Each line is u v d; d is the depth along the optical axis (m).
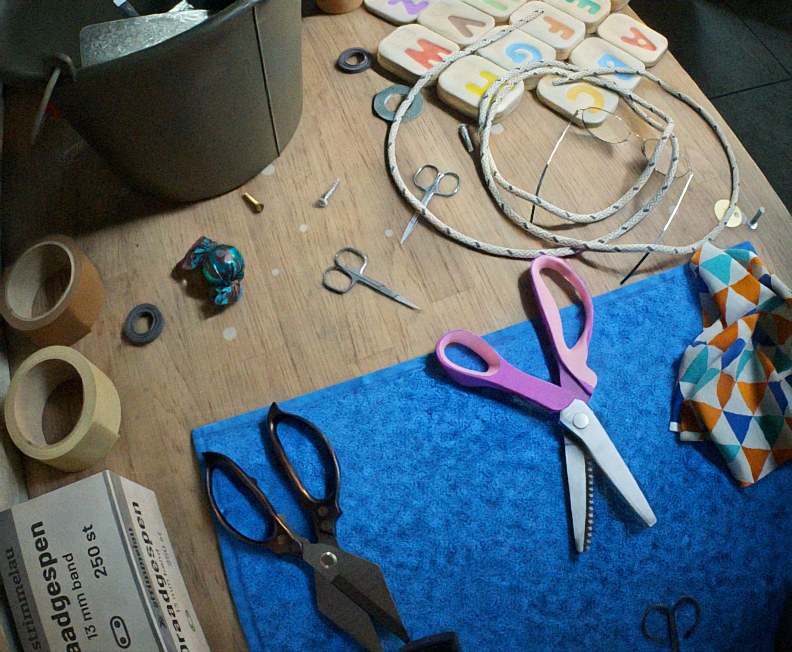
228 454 0.503
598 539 0.462
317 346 0.542
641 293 0.544
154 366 0.541
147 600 0.377
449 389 0.518
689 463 0.480
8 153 0.661
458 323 0.545
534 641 0.433
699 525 0.459
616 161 0.608
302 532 0.476
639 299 0.542
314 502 0.474
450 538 0.469
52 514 0.400
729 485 0.470
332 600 0.447
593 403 0.507
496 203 0.592
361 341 0.542
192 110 0.476
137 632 0.366
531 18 0.665
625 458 0.486
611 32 0.675
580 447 0.487
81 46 0.517
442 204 0.593
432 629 0.441
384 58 0.653
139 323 0.558
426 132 0.629
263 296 0.563
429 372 0.524
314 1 0.726
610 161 0.608
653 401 0.504
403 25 0.671
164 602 0.402
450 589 0.453
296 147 0.629
